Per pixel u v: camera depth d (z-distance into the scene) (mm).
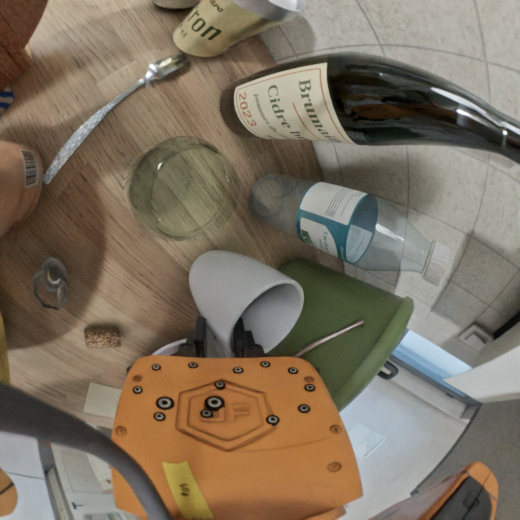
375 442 713
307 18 83
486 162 73
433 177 153
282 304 213
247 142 206
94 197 133
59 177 100
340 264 458
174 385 76
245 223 249
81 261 142
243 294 151
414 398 791
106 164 128
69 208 119
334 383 182
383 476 451
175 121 150
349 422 917
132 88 104
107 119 108
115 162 133
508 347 62
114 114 110
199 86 144
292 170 261
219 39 86
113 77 87
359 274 447
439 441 406
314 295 255
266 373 92
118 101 103
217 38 84
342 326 211
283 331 204
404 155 167
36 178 69
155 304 212
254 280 159
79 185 118
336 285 256
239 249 259
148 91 118
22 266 91
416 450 477
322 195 169
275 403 72
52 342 128
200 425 57
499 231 95
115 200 148
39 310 113
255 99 128
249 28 71
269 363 100
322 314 232
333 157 259
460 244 168
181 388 75
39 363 111
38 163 68
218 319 155
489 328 153
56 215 111
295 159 257
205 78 142
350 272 474
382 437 716
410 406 768
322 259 395
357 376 165
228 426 58
